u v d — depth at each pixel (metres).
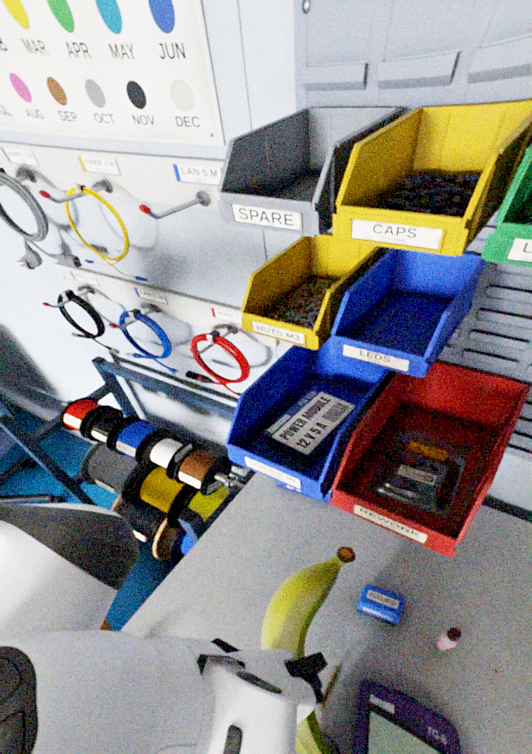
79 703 0.222
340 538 0.732
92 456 1.210
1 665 0.225
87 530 0.322
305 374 0.738
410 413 0.677
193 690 0.284
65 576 0.305
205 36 0.453
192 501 1.083
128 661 0.255
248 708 0.288
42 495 1.760
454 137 0.394
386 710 0.527
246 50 0.444
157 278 0.808
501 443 0.490
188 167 0.567
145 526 1.373
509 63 0.351
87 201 0.747
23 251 0.998
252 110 0.483
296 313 0.518
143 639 0.287
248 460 0.600
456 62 0.369
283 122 0.415
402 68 0.382
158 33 0.477
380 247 0.499
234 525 0.766
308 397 0.667
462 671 0.583
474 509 0.454
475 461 0.599
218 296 0.754
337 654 0.604
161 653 0.289
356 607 0.648
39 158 0.707
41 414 2.166
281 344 0.763
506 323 0.504
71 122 0.628
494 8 0.347
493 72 0.359
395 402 0.642
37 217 0.733
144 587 1.517
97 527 0.329
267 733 0.280
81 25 0.520
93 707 0.226
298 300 0.540
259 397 0.622
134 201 0.687
